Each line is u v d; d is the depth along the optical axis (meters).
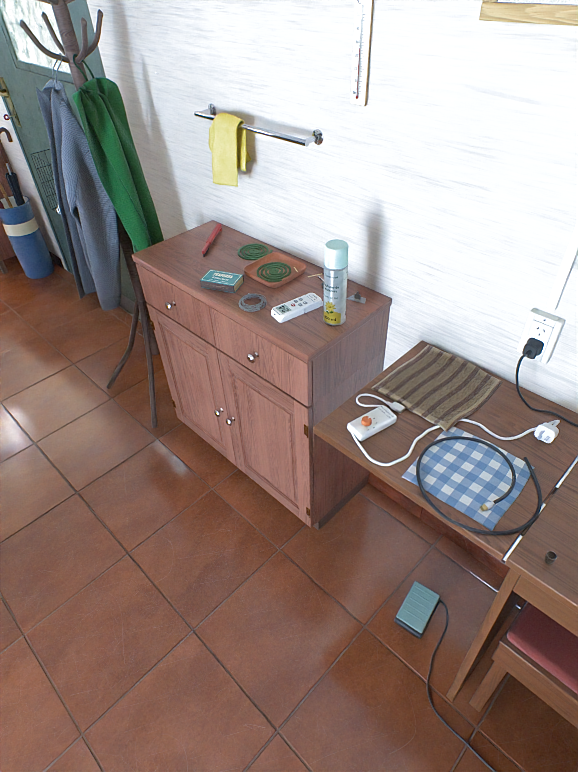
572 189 0.954
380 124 1.170
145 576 1.733
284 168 1.459
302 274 1.526
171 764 1.342
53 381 2.518
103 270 1.867
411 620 1.549
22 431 2.270
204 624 1.604
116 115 1.644
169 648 1.556
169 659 1.533
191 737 1.384
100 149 1.642
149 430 2.240
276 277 1.504
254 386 1.525
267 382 1.456
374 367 1.540
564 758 1.318
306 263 1.575
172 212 2.026
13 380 2.537
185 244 1.706
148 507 1.940
